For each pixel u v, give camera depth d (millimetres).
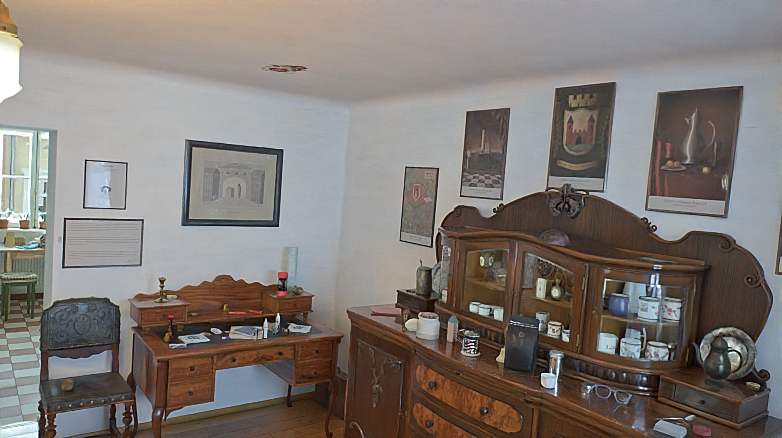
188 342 3424
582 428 2140
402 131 4079
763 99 2229
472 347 2645
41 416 3429
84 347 3538
